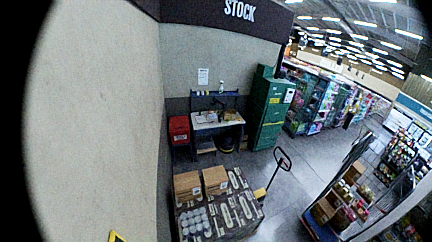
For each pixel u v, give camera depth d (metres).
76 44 0.203
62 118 0.174
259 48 2.634
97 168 0.290
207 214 1.352
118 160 0.433
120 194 0.403
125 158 0.501
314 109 3.979
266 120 2.882
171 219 1.406
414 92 5.895
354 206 1.300
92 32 0.262
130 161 0.554
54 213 0.123
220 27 2.080
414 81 5.773
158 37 1.709
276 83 2.471
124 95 0.541
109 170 0.356
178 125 2.345
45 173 0.121
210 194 1.513
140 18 0.758
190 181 1.370
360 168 1.515
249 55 2.632
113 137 0.412
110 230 0.288
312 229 1.800
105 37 0.341
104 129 0.353
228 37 2.259
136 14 0.661
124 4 0.463
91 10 0.238
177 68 2.175
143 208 0.615
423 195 0.671
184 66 2.212
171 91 2.342
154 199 0.871
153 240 0.645
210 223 1.281
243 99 3.190
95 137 0.298
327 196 1.968
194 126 2.372
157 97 1.557
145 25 0.917
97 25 0.282
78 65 0.220
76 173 0.203
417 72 5.453
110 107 0.402
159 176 1.192
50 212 0.116
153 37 1.311
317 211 1.885
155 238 0.689
